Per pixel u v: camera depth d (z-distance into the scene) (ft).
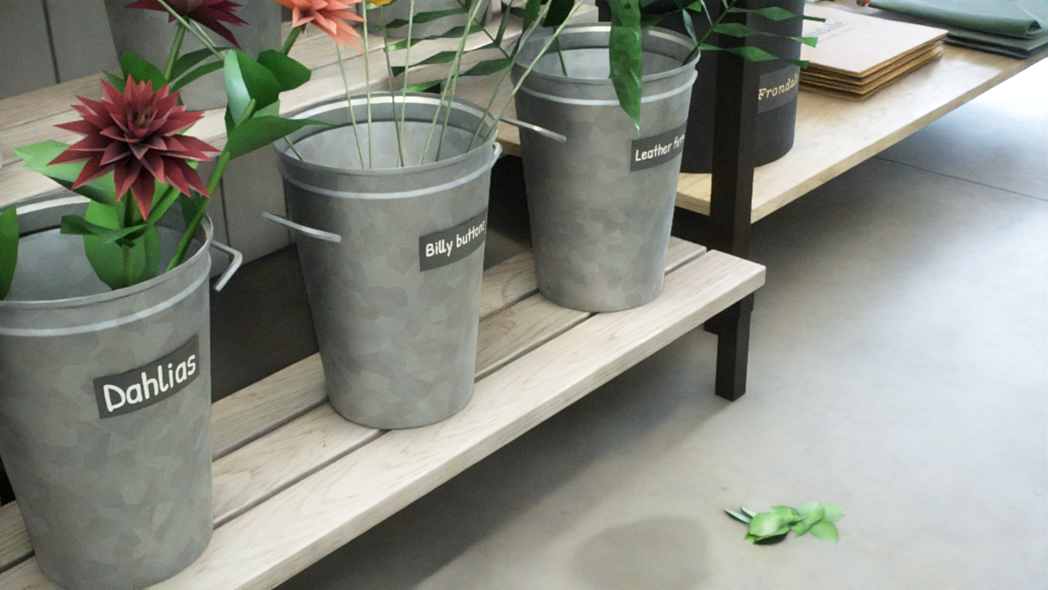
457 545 4.194
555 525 4.276
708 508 4.343
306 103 3.991
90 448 3.013
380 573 4.079
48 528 3.163
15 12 4.857
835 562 4.090
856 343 5.284
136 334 2.923
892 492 4.404
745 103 4.922
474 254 3.730
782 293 5.673
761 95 5.459
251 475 3.678
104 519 3.123
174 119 2.529
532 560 4.122
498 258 6.021
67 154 2.502
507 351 4.262
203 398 3.202
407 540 4.220
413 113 3.964
